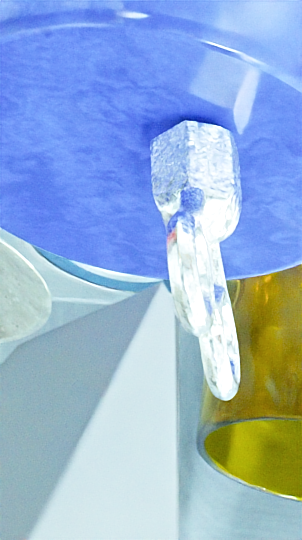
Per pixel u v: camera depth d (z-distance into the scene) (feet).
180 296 0.416
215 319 0.452
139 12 0.464
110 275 1.435
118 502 0.219
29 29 0.473
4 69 0.493
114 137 0.520
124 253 0.599
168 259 0.420
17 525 0.187
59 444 0.220
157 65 0.477
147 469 0.242
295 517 2.702
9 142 0.535
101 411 0.233
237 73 0.474
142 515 0.228
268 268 0.591
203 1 0.465
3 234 1.529
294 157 0.514
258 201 0.545
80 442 0.216
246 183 0.535
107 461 0.224
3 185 0.564
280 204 0.544
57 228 0.589
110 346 0.276
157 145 0.496
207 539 2.707
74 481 0.205
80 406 0.238
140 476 0.237
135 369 0.265
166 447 0.260
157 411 0.266
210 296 0.446
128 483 0.229
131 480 0.231
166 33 0.462
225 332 0.492
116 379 0.250
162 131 0.512
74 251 0.605
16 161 0.546
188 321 0.420
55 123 0.518
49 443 0.223
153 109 0.501
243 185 0.536
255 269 0.594
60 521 0.192
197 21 0.465
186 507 2.720
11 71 0.493
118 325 0.293
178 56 0.471
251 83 0.478
